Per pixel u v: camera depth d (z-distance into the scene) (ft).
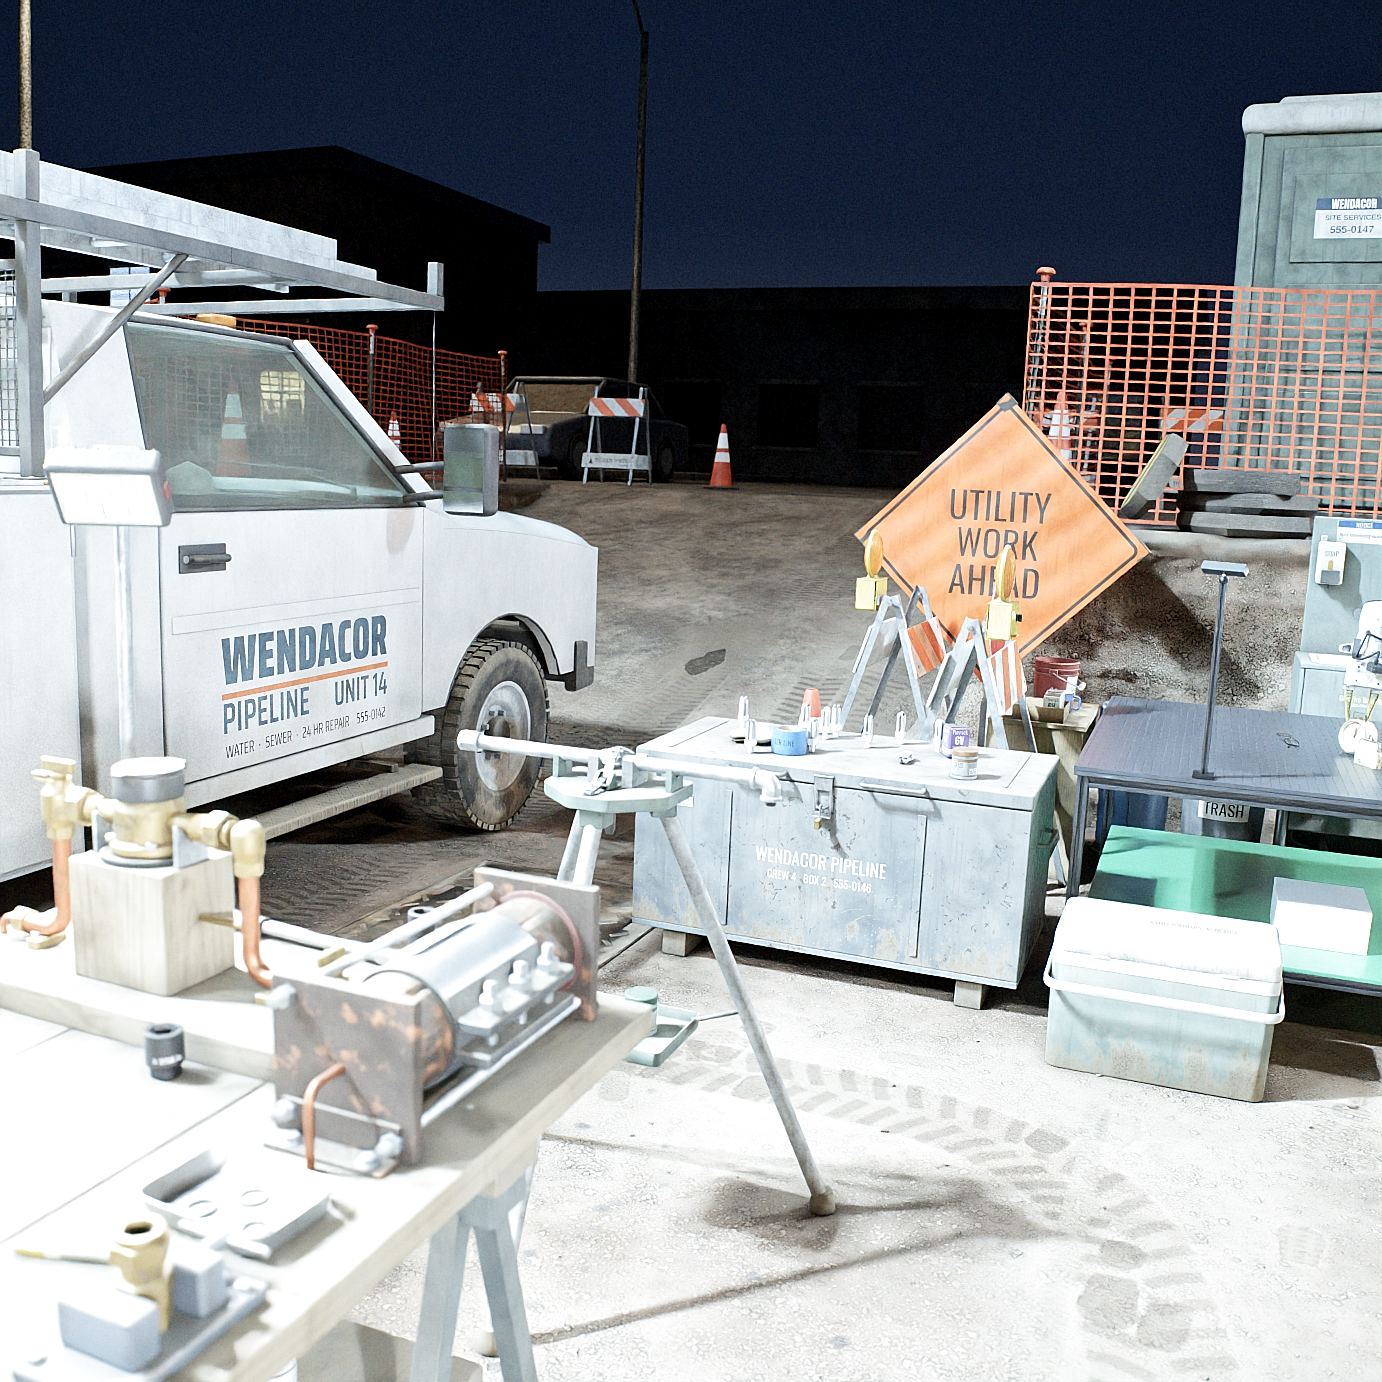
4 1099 4.366
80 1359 3.043
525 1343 5.026
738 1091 10.779
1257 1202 9.284
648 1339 7.590
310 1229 3.723
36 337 10.433
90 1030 4.902
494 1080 4.708
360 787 14.935
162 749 12.027
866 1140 10.036
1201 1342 7.686
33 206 10.255
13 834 10.407
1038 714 16.767
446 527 16.157
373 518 14.714
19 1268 3.449
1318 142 21.495
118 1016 4.833
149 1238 3.110
